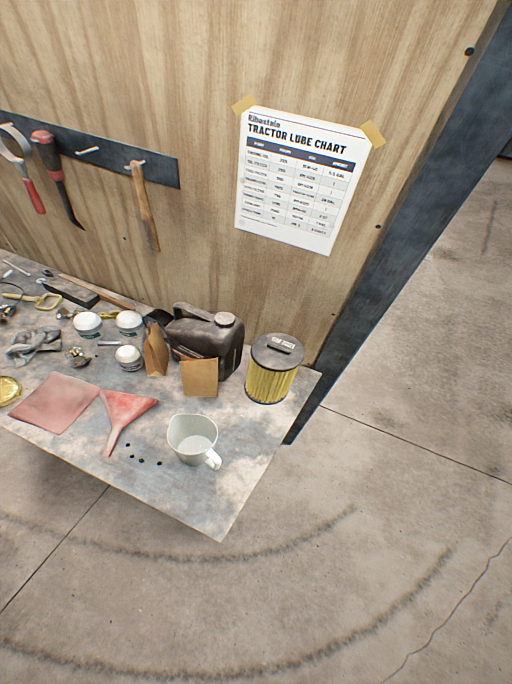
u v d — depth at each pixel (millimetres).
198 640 1366
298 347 905
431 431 1972
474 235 3218
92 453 952
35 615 1388
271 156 644
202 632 1382
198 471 937
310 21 472
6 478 1699
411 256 684
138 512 1637
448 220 602
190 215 852
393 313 2537
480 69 438
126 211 942
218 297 1075
